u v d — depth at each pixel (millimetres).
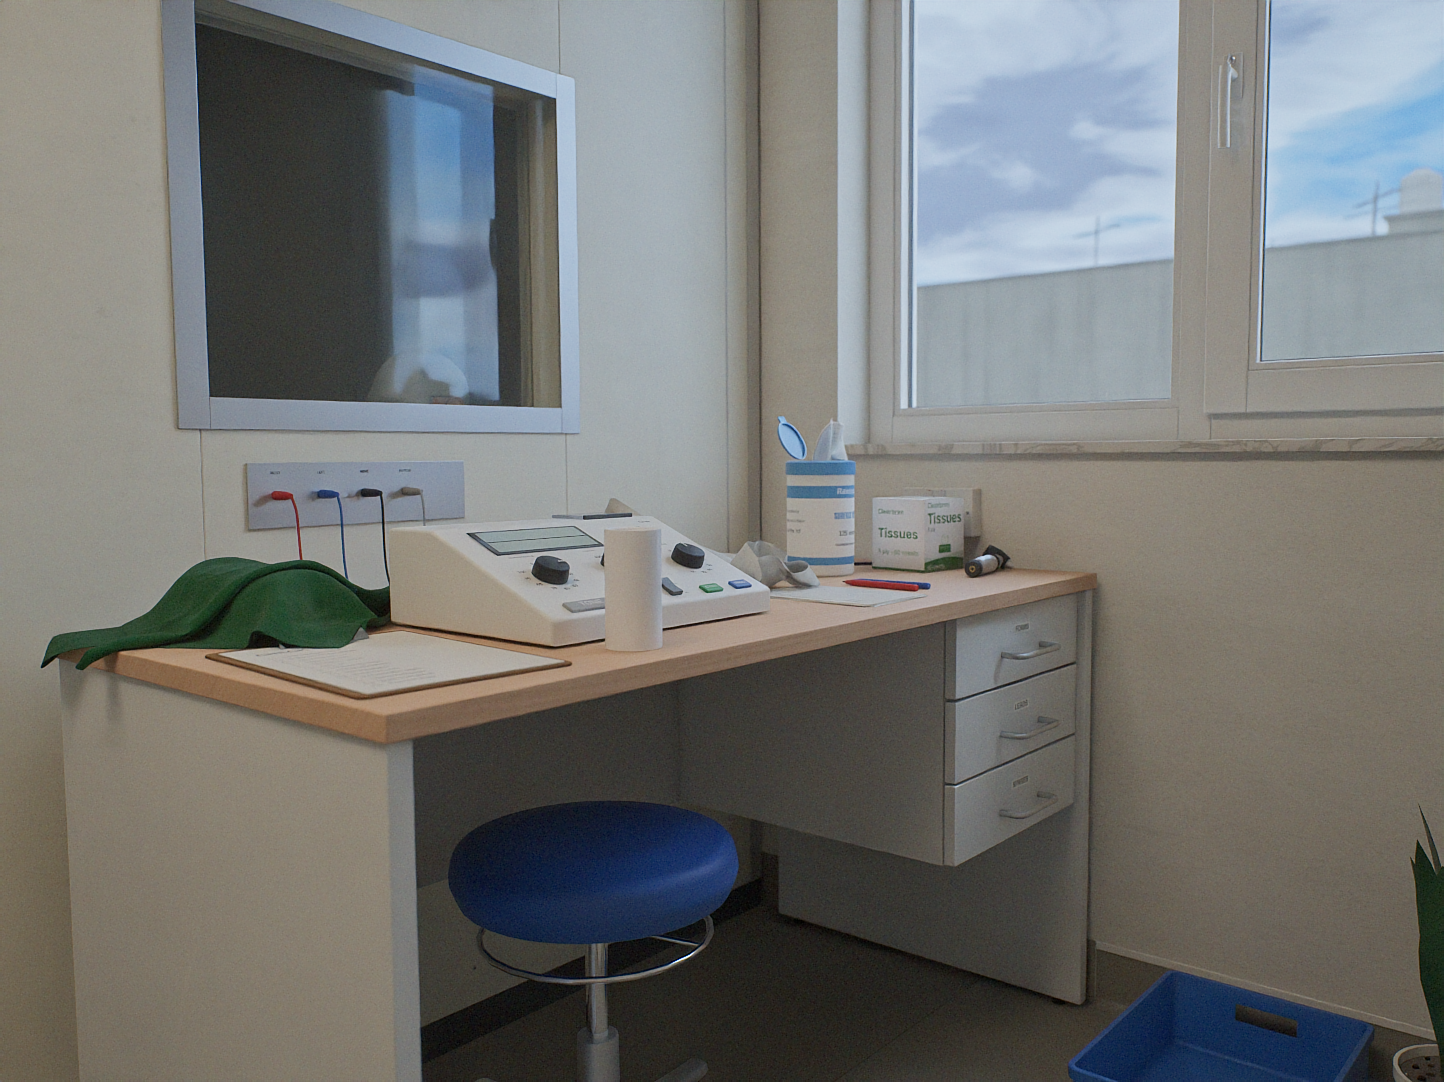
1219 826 1907
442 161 2901
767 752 1908
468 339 2879
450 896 1900
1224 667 1887
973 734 1726
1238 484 1856
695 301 2284
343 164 3139
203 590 1351
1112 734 2013
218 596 1314
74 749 1351
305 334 3077
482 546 1362
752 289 2411
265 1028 1105
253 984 1114
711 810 2386
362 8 1712
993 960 2130
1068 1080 1809
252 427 1608
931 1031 1965
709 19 2280
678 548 1497
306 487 1673
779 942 2327
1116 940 2031
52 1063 1452
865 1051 1901
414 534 1380
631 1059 1881
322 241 3103
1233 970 1907
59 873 1448
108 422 1469
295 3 1629
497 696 1025
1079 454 2020
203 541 1568
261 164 2966
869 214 2387
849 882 2325
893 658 1743
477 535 1383
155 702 1211
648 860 1344
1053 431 2164
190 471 1550
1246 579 1857
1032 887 2072
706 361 2316
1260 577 1843
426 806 1639
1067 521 2041
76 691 1338
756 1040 1939
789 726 1875
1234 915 1901
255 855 1097
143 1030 1278
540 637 1248
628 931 1287
